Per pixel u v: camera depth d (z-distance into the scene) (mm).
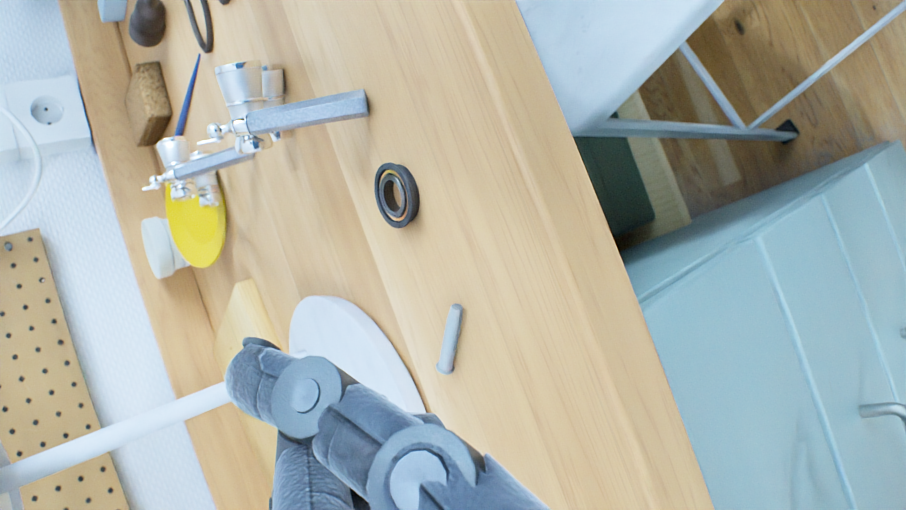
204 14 455
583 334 233
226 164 444
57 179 675
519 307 258
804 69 881
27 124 638
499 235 257
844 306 444
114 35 727
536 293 248
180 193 455
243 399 131
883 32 780
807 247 428
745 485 298
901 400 473
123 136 703
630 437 229
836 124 865
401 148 297
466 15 240
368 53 298
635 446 228
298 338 436
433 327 316
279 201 438
